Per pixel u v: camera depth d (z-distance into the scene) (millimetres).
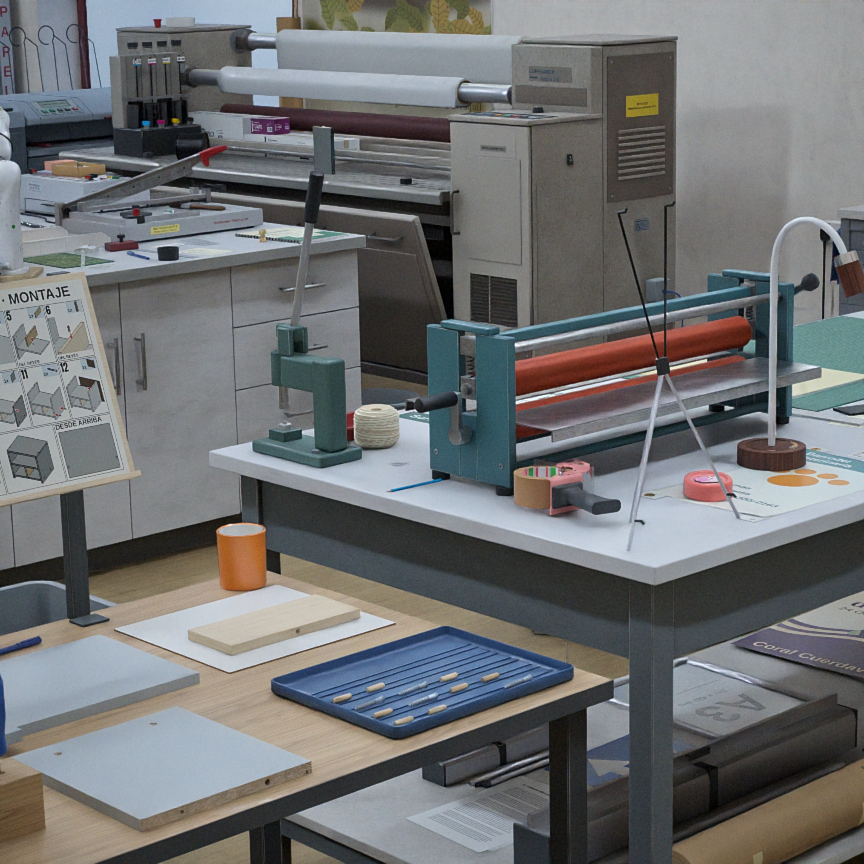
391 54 8233
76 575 3345
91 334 3245
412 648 3184
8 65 11516
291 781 2700
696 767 4014
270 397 6724
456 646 3189
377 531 3771
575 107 7145
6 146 6105
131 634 3275
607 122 7154
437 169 7540
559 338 3690
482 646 3178
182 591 3496
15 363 3153
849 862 4336
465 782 4202
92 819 2596
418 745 2811
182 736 2816
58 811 2622
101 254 6554
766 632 5024
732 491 3617
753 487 3670
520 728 2927
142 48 8874
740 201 8125
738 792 4067
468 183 7152
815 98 7791
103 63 11487
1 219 6055
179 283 6421
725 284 4180
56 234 6878
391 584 3767
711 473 3664
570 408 3730
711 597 3409
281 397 3975
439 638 3223
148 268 6300
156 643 3231
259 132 8459
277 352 3961
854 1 7598
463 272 7247
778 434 4051
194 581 6322
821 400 4319
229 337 6579
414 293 7333
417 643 3196
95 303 6230
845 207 7775
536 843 3742
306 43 8588
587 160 7120
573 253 7139
